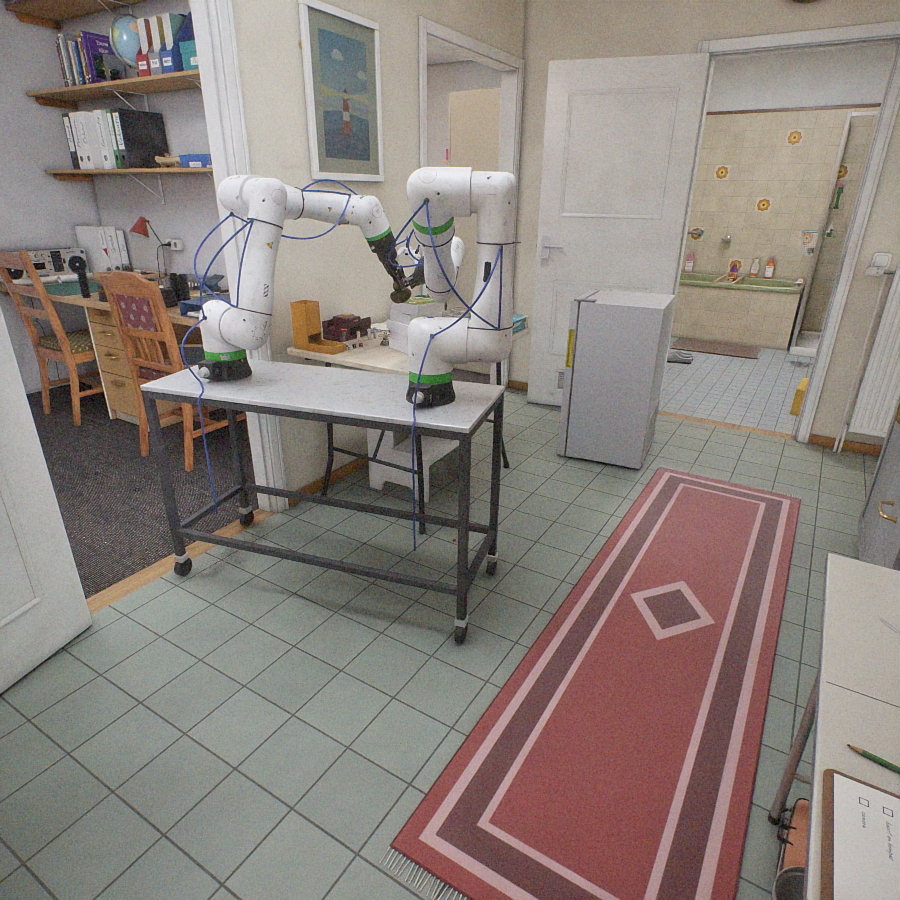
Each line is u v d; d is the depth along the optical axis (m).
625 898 1.234
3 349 1.587
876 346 3.148
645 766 1.520
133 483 2.957
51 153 4.019
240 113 2.089
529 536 2.545
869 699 0.833
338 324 2.648
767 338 5.748
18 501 1.683
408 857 1.305
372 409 1.766
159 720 1.639
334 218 2.168
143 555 2.377
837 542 2.531
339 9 2.349
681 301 6.043
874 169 2.967
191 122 3.567
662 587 2.216
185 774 1.489
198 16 1.970
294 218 2.078
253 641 1.931
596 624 2.021
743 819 1.394
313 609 2.083
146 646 1.904
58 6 3.558
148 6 3.437
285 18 2.175
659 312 2.824
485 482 3.016
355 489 2.927
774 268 6.153
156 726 1.621
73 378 3.578
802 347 5.487
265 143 2.220
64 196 4.143
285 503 2.717
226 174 2.145
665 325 3.018
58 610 1.854
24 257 3.225
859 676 0.873
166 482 2.089
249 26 2.061
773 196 5.949
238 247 2.254
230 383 1.986
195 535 2.145
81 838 1.339
